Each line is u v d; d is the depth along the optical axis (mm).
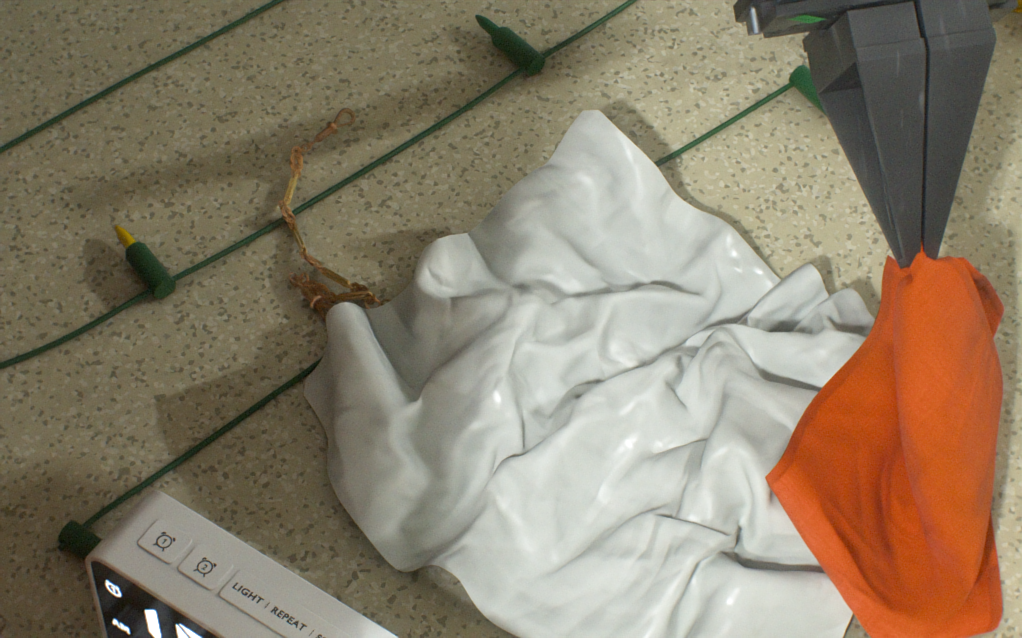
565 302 1042
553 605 978
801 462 953
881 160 908
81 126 1139
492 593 980
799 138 1137
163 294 1076
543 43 1173
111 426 1036
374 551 999
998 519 1010
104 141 1133
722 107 1148
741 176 1123
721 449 957
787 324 1049
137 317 1071
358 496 994
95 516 1002
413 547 994
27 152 1129
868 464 984
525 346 1020
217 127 1139
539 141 1135
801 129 1140
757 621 956
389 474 993
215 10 1185
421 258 1050
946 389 940
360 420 1001
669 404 985
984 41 888
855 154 943
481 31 1177
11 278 1084
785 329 1050
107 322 1069
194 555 905
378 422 998
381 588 988
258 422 1038
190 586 898
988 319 1009
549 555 989
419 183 1119
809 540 950
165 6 1186
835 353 993
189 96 1151
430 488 997
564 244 1076
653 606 950
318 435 1034
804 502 948
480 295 1033
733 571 955
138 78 1157
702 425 987
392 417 998
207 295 1079
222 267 1088
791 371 996
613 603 964
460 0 1190
